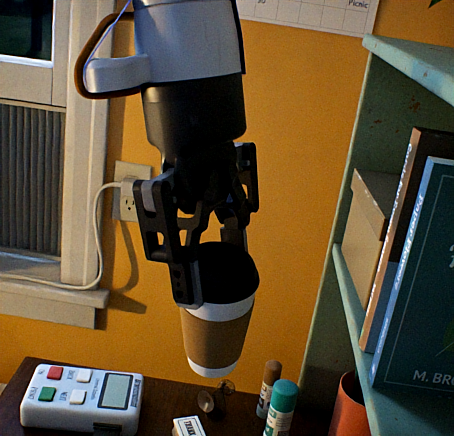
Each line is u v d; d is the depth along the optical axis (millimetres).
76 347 1207
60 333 1197
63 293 1112
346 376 806
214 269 455
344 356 837
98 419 753
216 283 438
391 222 503
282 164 1037
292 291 1126
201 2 378
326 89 984
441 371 482
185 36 379
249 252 1103
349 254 703
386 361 482
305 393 865
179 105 392
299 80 982
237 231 484
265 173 1045
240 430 813
